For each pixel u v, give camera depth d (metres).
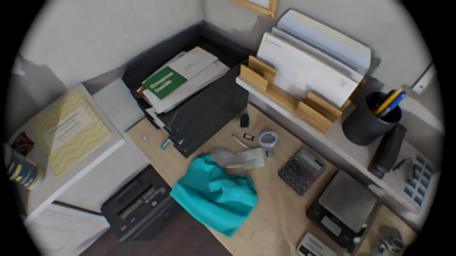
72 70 0.468
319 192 0.615
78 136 0.414
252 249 0.537
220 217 0.570
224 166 0.661
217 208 0.575
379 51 0.350
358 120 0.374
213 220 0.577
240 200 0.597
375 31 0.332
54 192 0.350
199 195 0.598
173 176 0.652
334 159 0.668
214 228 0.567
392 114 0.364
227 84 0.565
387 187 0.367
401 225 0.542
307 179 0.626
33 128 0.431
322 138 0.430
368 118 0.349
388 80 0.372
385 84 0.382
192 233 1.211
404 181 0.367
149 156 0.691
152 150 0.703
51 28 0.367
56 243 0.871
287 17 0.442
